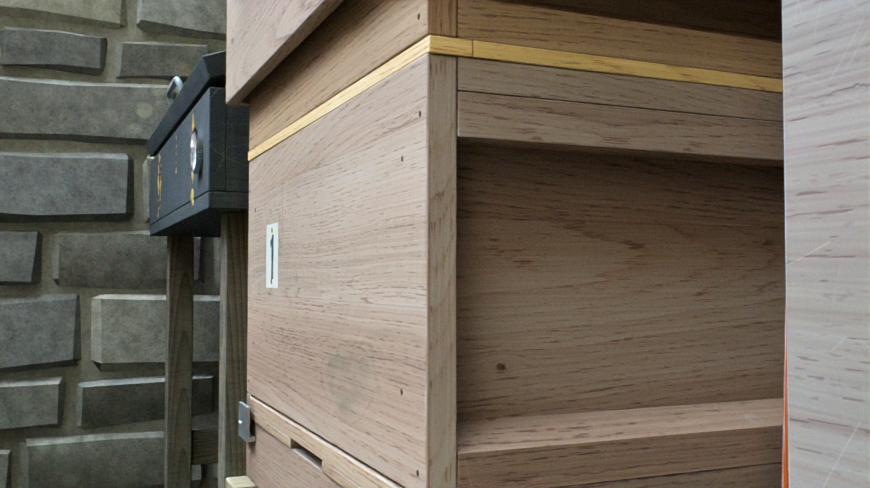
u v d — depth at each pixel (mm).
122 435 1736
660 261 534
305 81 671
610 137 493
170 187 1359
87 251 1711
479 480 452
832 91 211
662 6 541
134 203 1763
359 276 542
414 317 457
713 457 514
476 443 459
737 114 531
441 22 453
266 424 769
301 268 673
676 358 536
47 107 1690
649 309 529
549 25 479
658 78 508
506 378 488
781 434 536
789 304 223
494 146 486
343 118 579
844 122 208
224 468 1043
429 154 447
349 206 563
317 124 637
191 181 1141
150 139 1596
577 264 510
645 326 528
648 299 529
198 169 1060
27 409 1656
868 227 201
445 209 450
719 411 538
